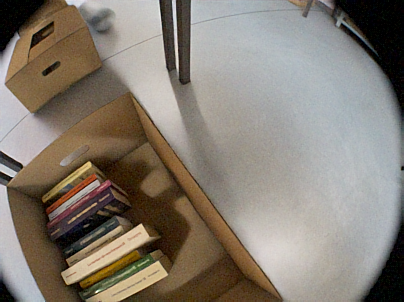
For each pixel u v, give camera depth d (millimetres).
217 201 526
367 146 595
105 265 339
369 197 518
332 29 984
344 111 652
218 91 654
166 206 516
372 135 618
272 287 246
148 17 866
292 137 596
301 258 463
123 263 364
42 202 436
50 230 356
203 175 550
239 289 397
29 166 320
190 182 339
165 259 421
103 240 379
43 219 396
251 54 739
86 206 379
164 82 668
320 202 520
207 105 632
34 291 400
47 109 643
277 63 726
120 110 396
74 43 517
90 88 669
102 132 417
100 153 475
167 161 449
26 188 355
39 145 586
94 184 422
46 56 477
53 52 486
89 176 429
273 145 584
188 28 443
